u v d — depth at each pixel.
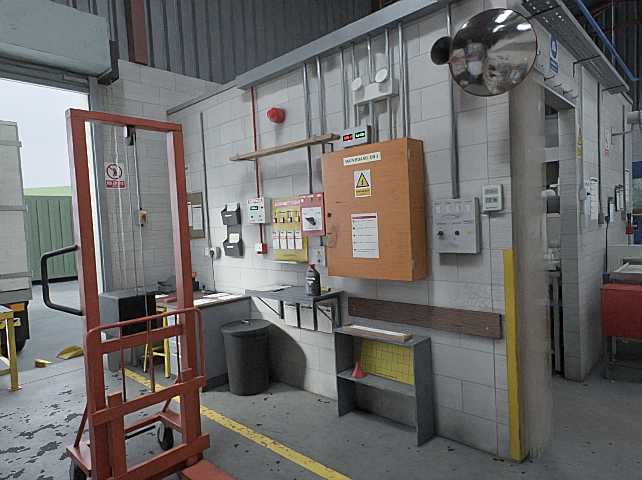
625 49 9.646
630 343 4.341
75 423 3.142
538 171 6.137
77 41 3.716
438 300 2.625
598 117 3.930
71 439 2.904
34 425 3.152
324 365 3.346
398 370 2.821
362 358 3.033
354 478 2.294
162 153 4.730
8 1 3.366
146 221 4.451
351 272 2.845
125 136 2.175
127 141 2.181
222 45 5.448
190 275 2.390
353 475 2.321
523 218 2.431
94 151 4.188
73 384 3.953
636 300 3.301
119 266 4.383
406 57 2.664
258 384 3.479
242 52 5.708
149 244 4.615
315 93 3.214
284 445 2.666
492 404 2.438
